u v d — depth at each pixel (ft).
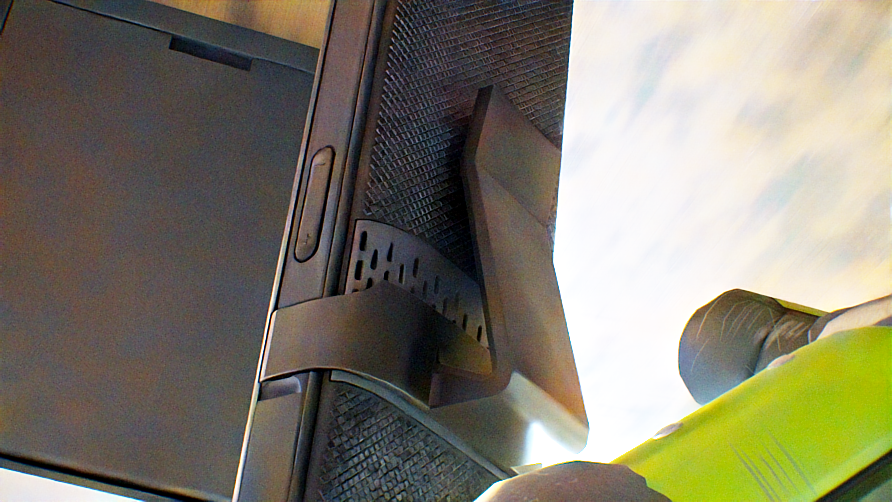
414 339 0.683
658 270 1.321
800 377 0.323
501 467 0.725
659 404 1.543
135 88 1.041
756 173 1.181
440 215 0.737
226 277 0.991
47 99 1.014
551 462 1.696
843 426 0.313
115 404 0.923
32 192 0.976
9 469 0.882
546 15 0.886
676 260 1.304
